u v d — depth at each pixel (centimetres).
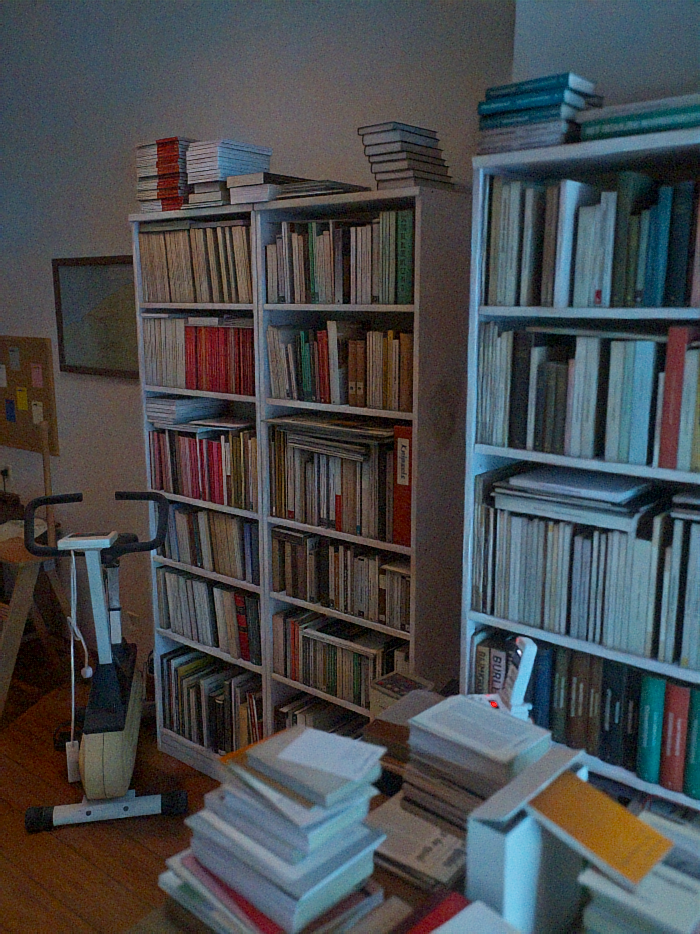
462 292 236.0
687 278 150.0
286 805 128.6
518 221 167.7
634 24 176.6
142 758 325.1
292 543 267.8
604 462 163.3
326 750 138.0
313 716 274.1
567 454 168.5
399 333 231.7
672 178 173.0
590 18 182.1
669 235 150.2
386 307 228.2
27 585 345.9
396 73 249.7
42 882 257.5
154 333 294.7
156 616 319.9
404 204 239.9
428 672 247.6
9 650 343.5
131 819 287.6
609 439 162.5
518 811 125.5
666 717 164.3
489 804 124.3
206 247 273.1
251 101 287.8
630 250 154.5
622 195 154.0
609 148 152.3
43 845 274.6
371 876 144.2
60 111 357.1
